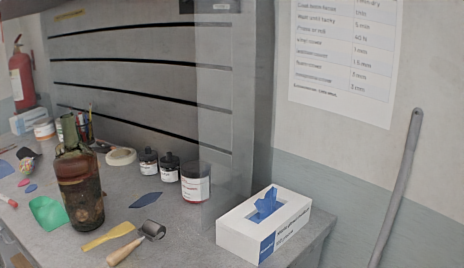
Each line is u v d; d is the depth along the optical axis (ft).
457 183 2.055
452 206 2.163
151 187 3.468
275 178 3.325
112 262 2.495
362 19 1.948
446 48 1.630
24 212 3.205
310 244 2.711
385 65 2.033
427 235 2.433
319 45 2.310
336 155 2.738
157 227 2.725
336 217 2.995
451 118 1.871
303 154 2.968
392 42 1.894
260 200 2.589
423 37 1.711
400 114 2.158
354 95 2.342
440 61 1.717
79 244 2.767
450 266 2.369
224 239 2.626
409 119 2.124
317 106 2.621
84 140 4.421
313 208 3.102
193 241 2.761
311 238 2.752
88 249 2.700
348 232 3.013
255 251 2.450
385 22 1.841
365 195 2.715
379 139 2.387
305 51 2.421
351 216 2.913
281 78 2.721
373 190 2.638
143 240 2.787
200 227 2.906
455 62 1.636
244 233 2.454
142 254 2.650
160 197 3.307
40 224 2.973
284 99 2.814
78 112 4.331
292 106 2.796
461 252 2.244
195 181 3.032
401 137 2.242
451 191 2.120
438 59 1.720
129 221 3.005
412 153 2.136
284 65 2.632
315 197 3.100
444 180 2.129
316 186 3.035
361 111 2.370
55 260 2.612
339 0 1.974
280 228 2.542
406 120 2.146
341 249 3.156
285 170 3.195
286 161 3.136
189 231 2.866
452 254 2.316
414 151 2.128
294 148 3.004
